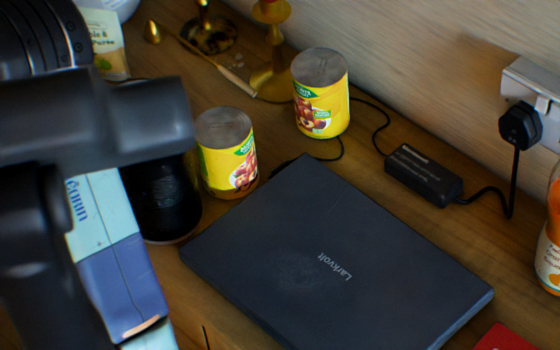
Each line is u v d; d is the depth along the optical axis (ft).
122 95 1.824
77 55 3.120
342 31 5.090
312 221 4.657
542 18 4.120
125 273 3.264
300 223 4.652
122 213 3.259
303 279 4.473
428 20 4.597
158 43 5.485
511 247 4.657
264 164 4.979
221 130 4.661
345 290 4.434
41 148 1.604
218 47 5.423
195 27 5.458
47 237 1.630
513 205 4.624
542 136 4.355
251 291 4.443
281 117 5.157
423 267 4.495
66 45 3.089
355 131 5.091
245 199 4.740
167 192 4.470
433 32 4.623
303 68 4.871
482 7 4.314
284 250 4.566
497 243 4.672
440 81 4.800
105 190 3.218
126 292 3.265
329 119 4.962
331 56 4.915
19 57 2.985
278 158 5.000
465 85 4.694
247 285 4.462
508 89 4.322
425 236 4.704
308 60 4.900
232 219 4.674
